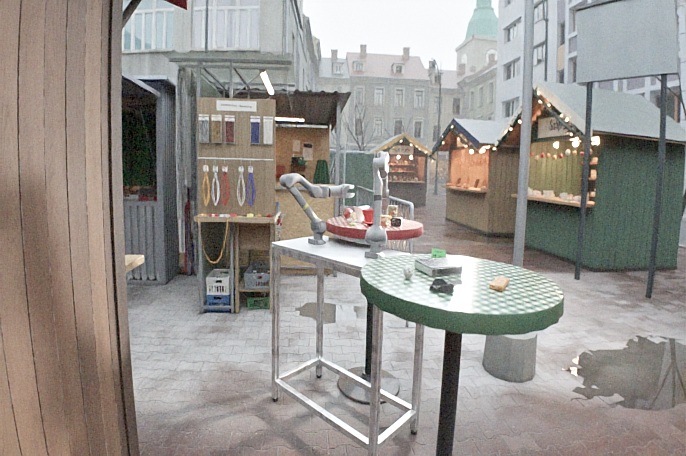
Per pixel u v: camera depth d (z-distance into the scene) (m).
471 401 2.568
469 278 1.284
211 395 2.563
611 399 2.496
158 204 4.801
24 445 0.938
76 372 1.240
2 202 0.892
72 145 1.218
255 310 4.156
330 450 2.089
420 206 17.494
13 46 0.898
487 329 0.963
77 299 1.259
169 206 5.046
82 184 1.289
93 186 1.367
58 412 1.118
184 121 3.822
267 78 4.164
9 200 0.920
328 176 7.611
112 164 1.489
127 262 1.794
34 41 0.985
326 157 7.605
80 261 1.281
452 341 1.301
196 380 2.738
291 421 2.331
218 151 3.828
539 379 2.827
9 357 0.907
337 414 2.417
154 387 2.606
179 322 3.757
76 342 1.248
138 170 4.854
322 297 2.779
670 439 1.976
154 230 4.848
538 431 2.221
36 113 1.019
